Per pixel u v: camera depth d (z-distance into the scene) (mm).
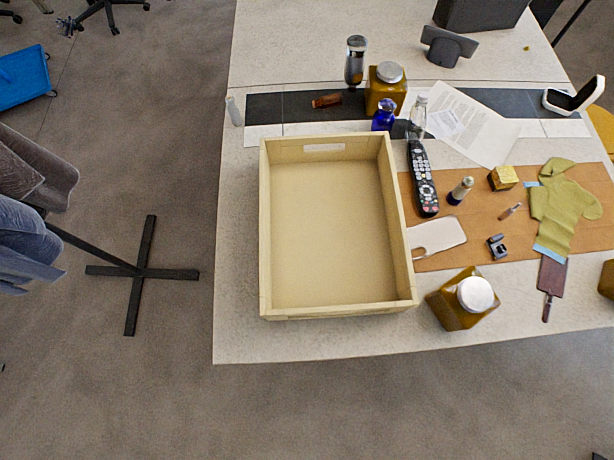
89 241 1568
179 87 1950
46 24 2254
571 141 882
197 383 1322
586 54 2076
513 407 1266
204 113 1863
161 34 2160
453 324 632
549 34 2153
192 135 1803
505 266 742
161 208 1633
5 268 706
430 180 792
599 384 1290
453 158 856
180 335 1398
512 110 921
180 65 2027
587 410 1253
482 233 770
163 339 1391
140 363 1350
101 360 1352
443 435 1235
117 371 1336
